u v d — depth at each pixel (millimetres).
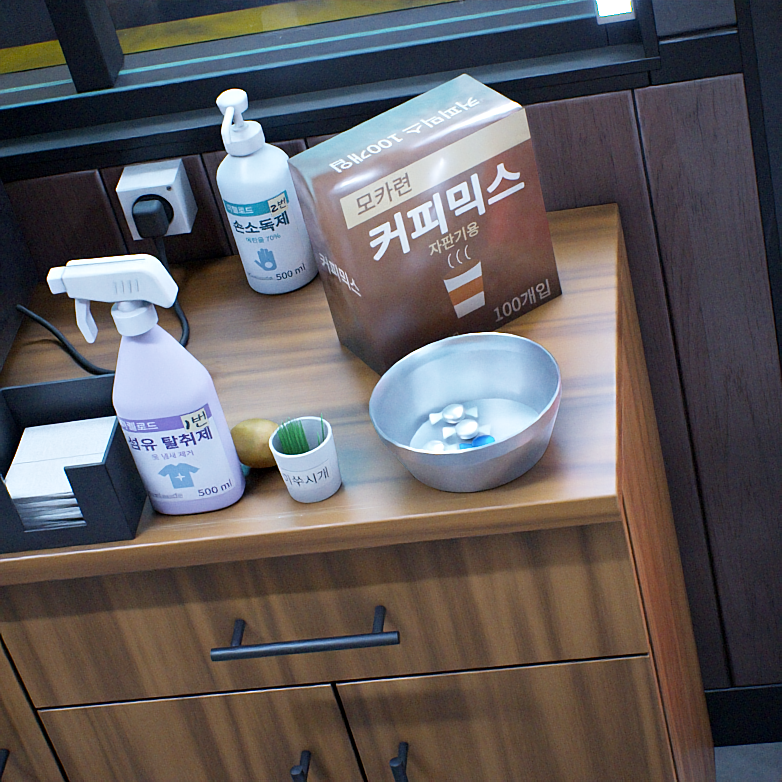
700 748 2157
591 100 1866
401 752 1796
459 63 1893
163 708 1808
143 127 1945
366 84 1914
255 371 1830
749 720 2360
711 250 1957
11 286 1946
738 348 2027
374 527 1621
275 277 1911
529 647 1718
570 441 1644
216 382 1829
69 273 1552
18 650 1778
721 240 1948
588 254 1865
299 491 1646
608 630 1697
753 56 1821
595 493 1583
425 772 1830
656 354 2041
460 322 1773
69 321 1973
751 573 2215
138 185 1921
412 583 1684
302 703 1787
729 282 1978
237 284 1960
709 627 2272
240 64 1933
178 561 1665
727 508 2160
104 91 1951
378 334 1731
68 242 2020
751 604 2244
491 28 1876
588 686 1741
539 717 1771
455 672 1748
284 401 1781
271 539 1640
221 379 1831
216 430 1631
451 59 1891
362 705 1782
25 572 1689
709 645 2290
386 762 1826
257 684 1777
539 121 1885
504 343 1687
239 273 1976
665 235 1951
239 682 1778
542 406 1670
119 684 1794
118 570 1678
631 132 1883
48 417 1756
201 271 1995
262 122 1911
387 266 1704
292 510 1651
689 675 2124
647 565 1772
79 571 1682
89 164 1960
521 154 1725
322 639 1681
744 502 2153
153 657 1768
